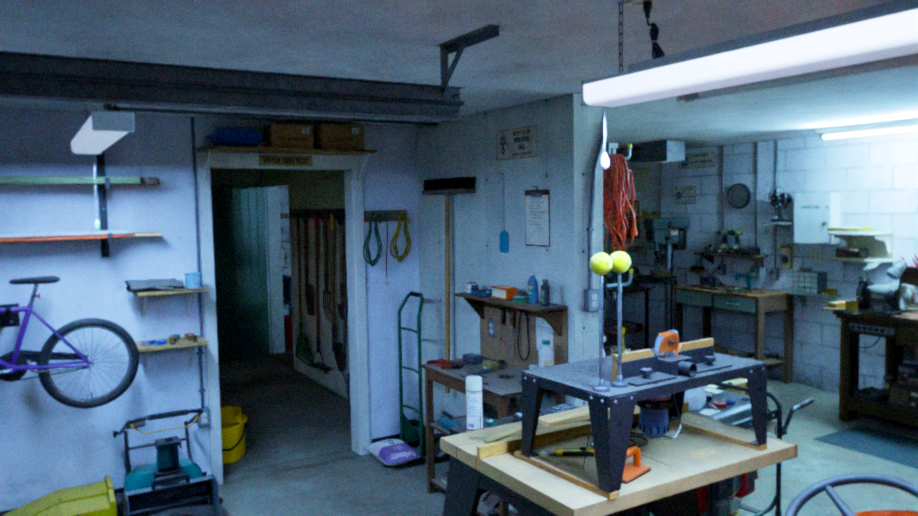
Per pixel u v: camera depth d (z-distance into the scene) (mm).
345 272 6371
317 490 4607
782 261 7087
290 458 5202
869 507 4219
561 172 3936
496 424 3001
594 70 3168
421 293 5069
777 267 7198
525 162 4210
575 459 2445
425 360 5398
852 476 1897
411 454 4986
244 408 6520
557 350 4030
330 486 4669
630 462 2368
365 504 4378
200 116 4516
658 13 2225
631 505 2161
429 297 5294
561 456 2476
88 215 4279
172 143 4493
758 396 2475
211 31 2354
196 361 4634
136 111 4103
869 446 5223
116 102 2052
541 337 4147
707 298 7262
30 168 4119
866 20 1358
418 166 5335
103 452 4387
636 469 2305
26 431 4177
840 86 3753
